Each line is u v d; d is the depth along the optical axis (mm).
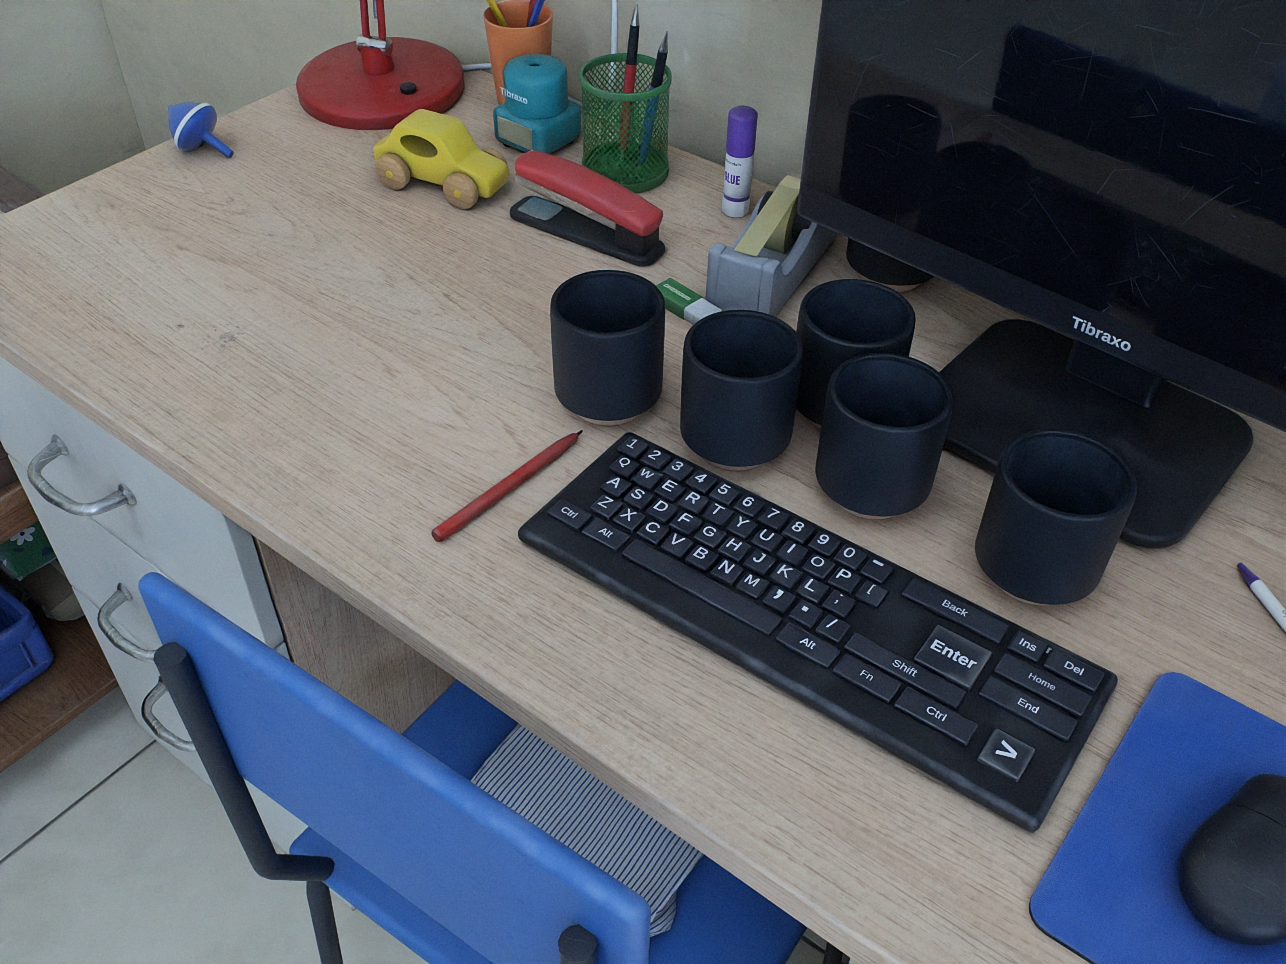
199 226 1047
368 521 794
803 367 829
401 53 1243
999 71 740
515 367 913
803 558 755
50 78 1776
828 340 797
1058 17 698
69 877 1405
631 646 723
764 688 702
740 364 846
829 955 1256
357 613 1062
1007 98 746
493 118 1140
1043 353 915
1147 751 671
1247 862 585
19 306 958
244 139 1158
